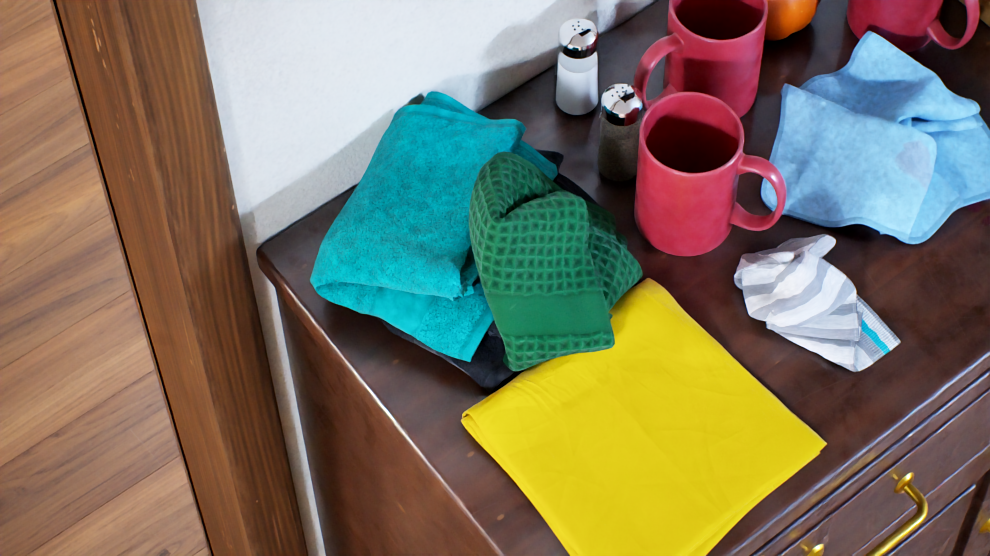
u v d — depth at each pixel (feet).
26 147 8.669
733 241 4.744
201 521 6.296
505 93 5.087
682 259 4.714
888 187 4.712
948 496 5.140
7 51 9.034
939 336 4.558
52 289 8.181
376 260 4.474
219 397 5.066
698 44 4.744
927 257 4.700
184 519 7.491
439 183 4.602
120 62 4.092
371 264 4.474
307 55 4.436
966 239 4.730
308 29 4.377
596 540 4.232
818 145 4.888
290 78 4.451
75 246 8.319
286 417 5.432
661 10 5.226
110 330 8.045
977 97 5.011
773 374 4.505
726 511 4.267
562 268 4.455
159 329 5.252
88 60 4.353
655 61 4.767
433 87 4.852
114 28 3.989
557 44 5.097
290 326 4.999
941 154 4.880
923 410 4.455
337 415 5.041
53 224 8.395
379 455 4.870
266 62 4.356
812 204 4.797
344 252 4.521
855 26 5.129
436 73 4.821
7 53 9.027
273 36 4.312
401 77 4.735
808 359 4.528
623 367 4.511
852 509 4.582
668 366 4.509
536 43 5.028
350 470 5.226
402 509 4.945
